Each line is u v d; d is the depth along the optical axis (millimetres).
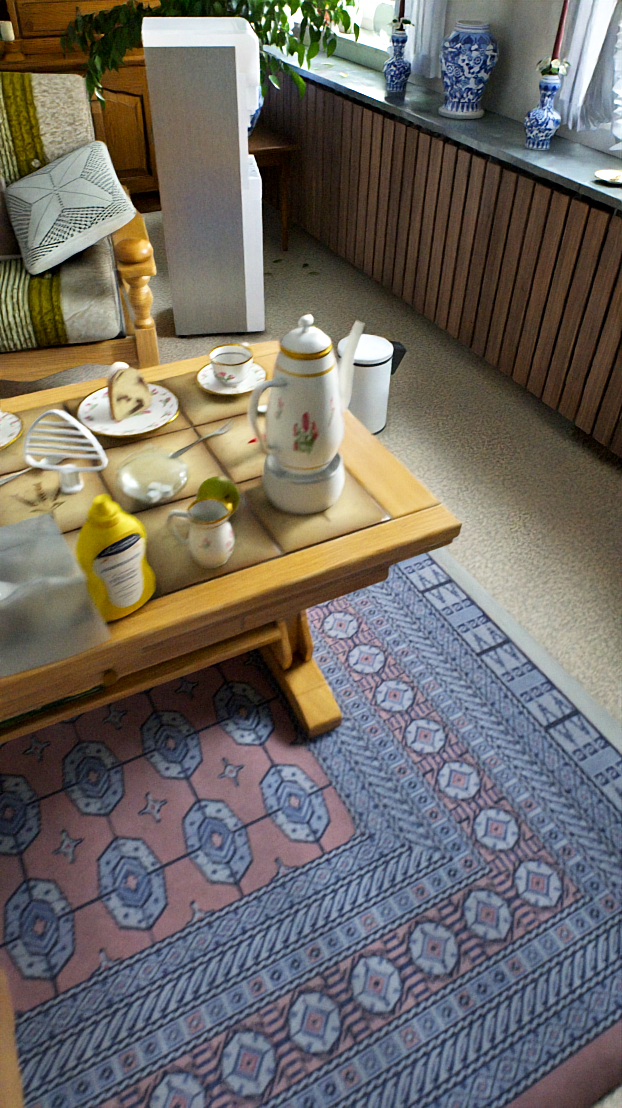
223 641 1504
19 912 1289
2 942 1253
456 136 2391
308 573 1123
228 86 2333
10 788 1462
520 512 2139
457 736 1571
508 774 1507
